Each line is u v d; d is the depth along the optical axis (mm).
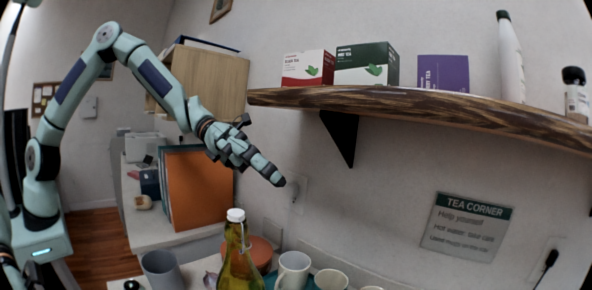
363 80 299
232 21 825
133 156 1233
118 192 1528
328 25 490
